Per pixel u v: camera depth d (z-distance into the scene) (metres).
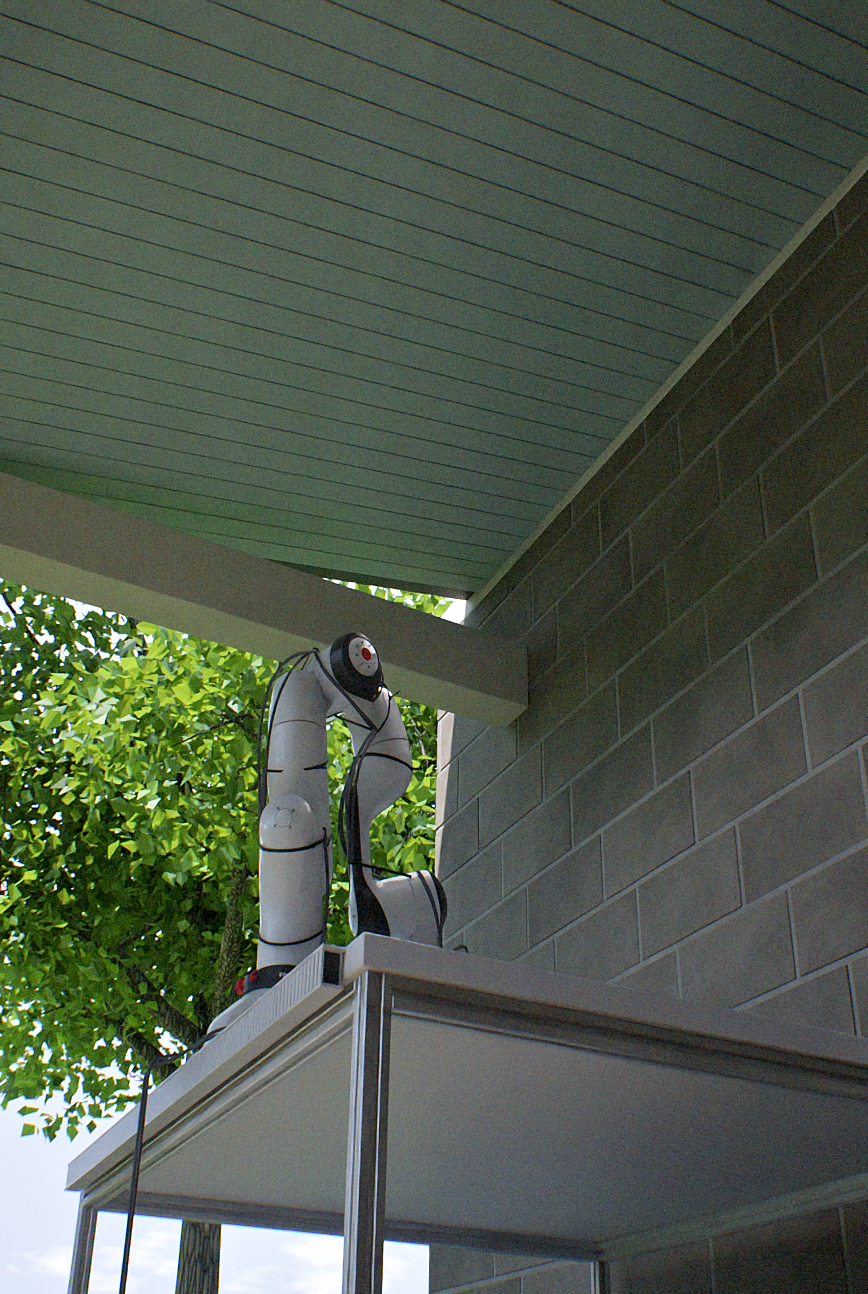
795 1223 2.600
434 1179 2.439
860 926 2.608
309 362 3.489
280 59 2.674
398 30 2.656
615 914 3.432
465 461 3.984
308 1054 1.627
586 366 3.676
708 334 3.626
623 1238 2.939
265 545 4.221
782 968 2.793
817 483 3.043
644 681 3.549
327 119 2.819
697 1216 2.725
